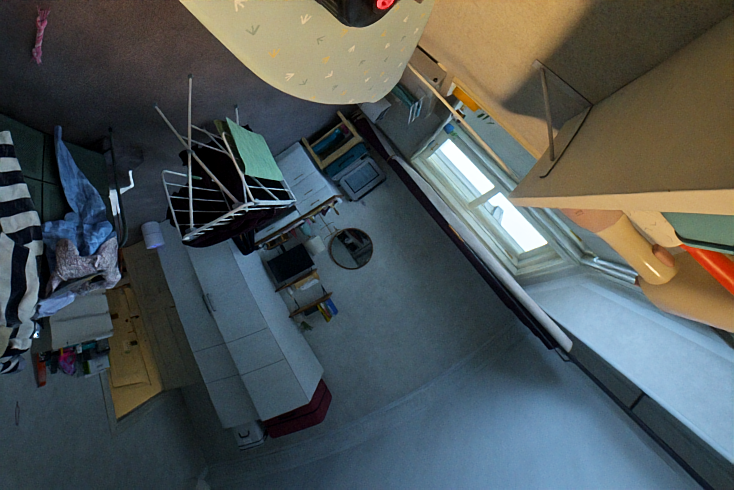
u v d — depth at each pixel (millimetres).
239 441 778
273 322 1594
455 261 1670
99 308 1495
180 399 1266
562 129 300
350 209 2471
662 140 84
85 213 801
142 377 1654
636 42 159
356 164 2635
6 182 606
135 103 1366
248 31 252
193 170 1403
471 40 493
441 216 1620
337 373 1278
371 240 2159
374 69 452
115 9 1037
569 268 838
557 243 969
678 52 112
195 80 1493
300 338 1582
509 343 905
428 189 1853
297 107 2278
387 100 2616
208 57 1443
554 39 284
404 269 1828
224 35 241
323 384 1168
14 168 673
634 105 143
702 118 60
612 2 177
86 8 967
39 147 885
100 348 1187
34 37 896
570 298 703
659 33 130
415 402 869
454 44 564
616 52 188
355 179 2585
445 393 824
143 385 1563
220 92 1658
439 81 1412
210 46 1407
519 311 791
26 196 640
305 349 1474
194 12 214
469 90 610
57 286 516
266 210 1062
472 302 1330
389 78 524
